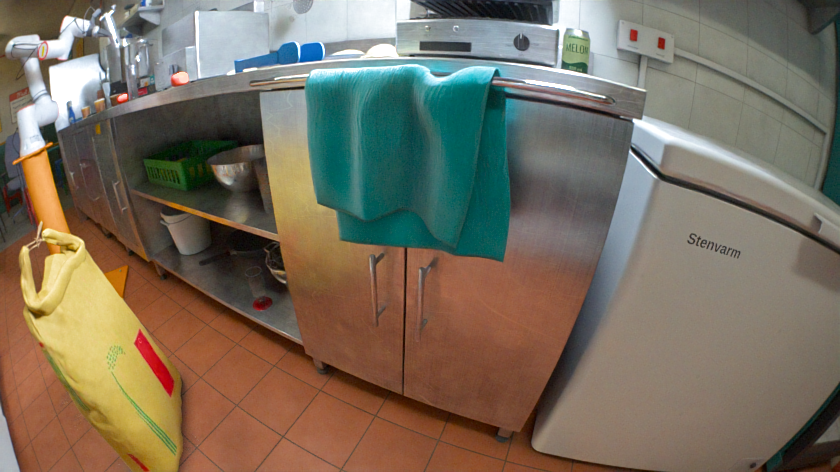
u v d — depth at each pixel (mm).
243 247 1396
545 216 449
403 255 592
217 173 923
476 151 357
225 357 1028
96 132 1068
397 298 648
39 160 747
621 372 511
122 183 1091
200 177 1120
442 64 384
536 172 426
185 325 1141
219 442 740
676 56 625
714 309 377
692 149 311
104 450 584
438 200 410
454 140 354
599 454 637
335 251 661
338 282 701
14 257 1428
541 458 738
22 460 353
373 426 851
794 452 301
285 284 1181
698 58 579
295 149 584
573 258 457
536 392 612
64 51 647
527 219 463
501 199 392
